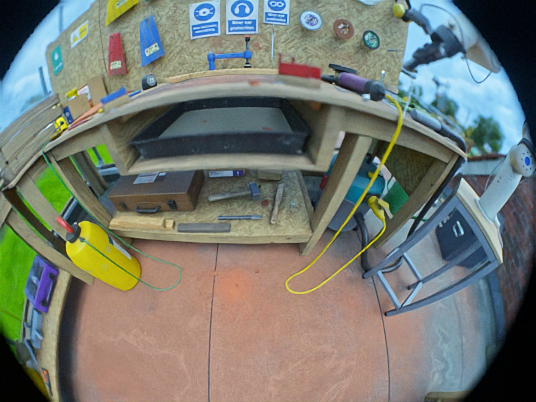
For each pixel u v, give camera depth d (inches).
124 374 13.61
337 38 18.14
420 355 13.89
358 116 11.85
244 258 33.99
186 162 15.60
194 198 29.82
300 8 14.19
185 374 17.26
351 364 18.00
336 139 13.06
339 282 30.02
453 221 28.28
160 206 28.38
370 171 27.04
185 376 16.97
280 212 30.20
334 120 11.67
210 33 18.36
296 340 22.76
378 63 20.09
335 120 11.66
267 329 24.35
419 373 10.53
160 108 19.97
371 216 42.11
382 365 16.00
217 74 21.32
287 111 22.91
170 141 14.67
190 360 19.38
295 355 20.80
